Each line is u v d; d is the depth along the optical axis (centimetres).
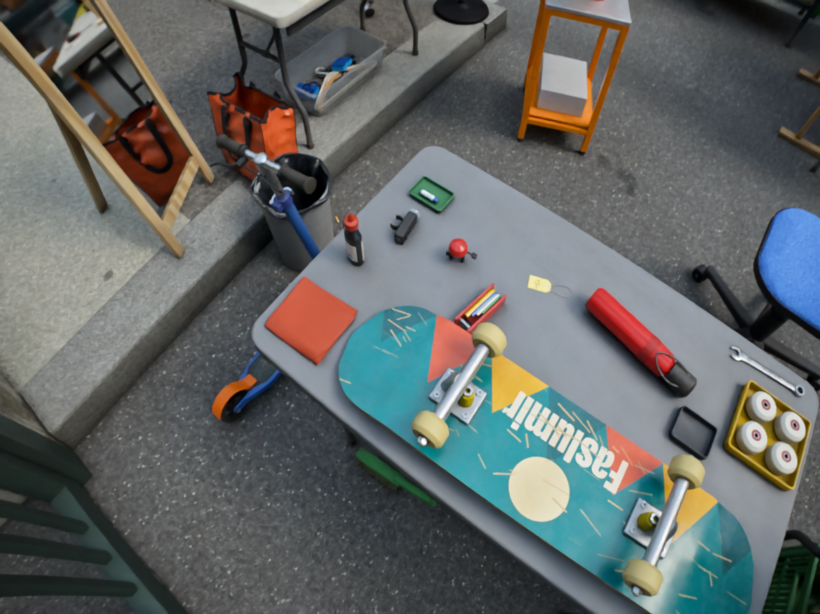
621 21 162.8
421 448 75.2
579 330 91.3
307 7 145.8
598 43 207.7
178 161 168.7
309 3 145.5
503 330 90.9
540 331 91.0
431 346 83.0
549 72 208.0
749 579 68.9
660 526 63.9
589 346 89.8
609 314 87.6
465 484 72.9
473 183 107.6
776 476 77.9
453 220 102.5
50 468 128.6
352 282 94.9
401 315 88.5
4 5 101.0
